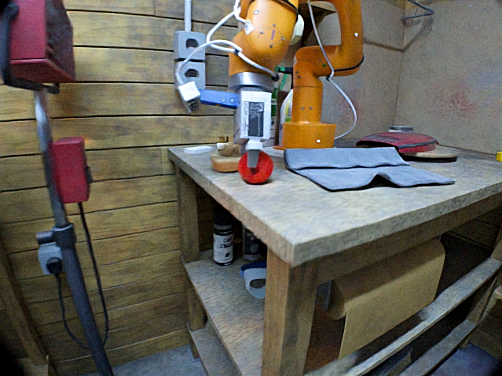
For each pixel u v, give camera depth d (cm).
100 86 68.2
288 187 45.0
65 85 64.1
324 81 101.6
